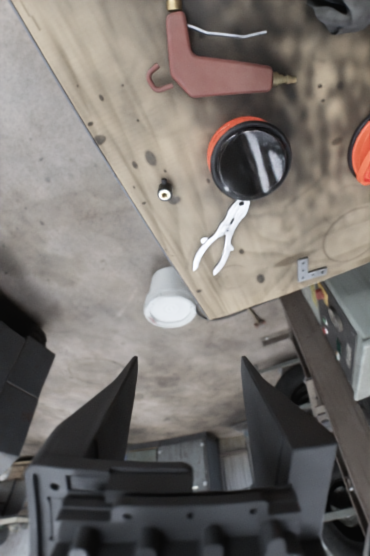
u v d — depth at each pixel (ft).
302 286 1.601
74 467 0.236
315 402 4.422
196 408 9.858
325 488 0.270
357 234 1.398
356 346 2.076
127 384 0.424
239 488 10.910
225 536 0.204
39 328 5.675
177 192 1.151
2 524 11.004
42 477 0.232
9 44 2.830
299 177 1.160
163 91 0.879
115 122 0.956
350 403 3.197
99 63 0.834
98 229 4.564
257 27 0.810
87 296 5.512
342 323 2.270
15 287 5.196
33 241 4.576
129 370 0.451
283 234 1.343
